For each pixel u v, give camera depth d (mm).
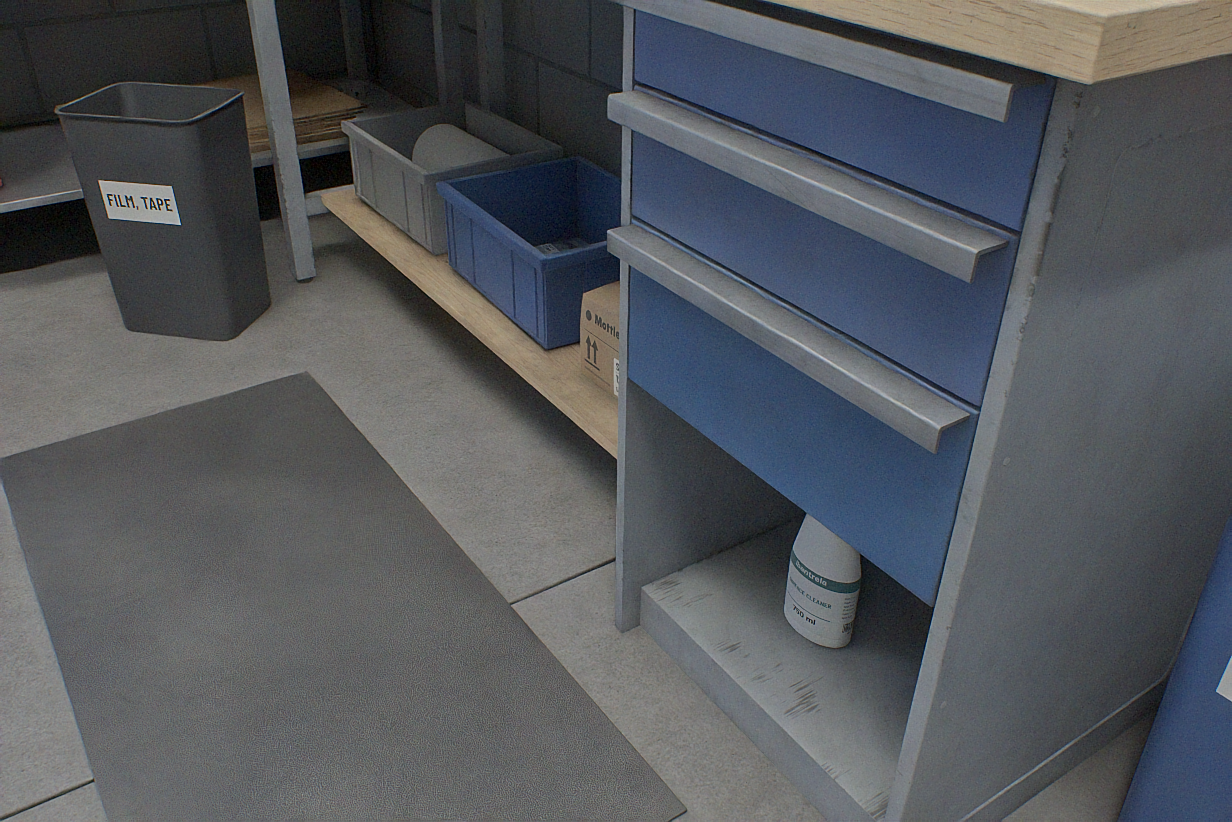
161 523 1601
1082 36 576
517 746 1246
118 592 1468
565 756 1234
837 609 1264
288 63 2973
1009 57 619
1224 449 1039
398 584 1489
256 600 1457
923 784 989
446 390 1958
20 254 2476
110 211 1990
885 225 749
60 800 1178
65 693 1314
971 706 972
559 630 1420
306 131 2498
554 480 1717
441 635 1403
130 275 2064
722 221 965
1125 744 1262
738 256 960
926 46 713
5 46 2571
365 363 2043
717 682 1290
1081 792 1202
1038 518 869
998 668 967
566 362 1648
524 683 1331
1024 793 1170
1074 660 1071
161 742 1244
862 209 764
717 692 1297
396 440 1813
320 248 2521
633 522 1325
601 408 1532
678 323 1077
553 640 1404
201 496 1661
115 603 1448
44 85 2656
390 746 1244
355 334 2146
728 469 1384
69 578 1491
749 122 893
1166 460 968
